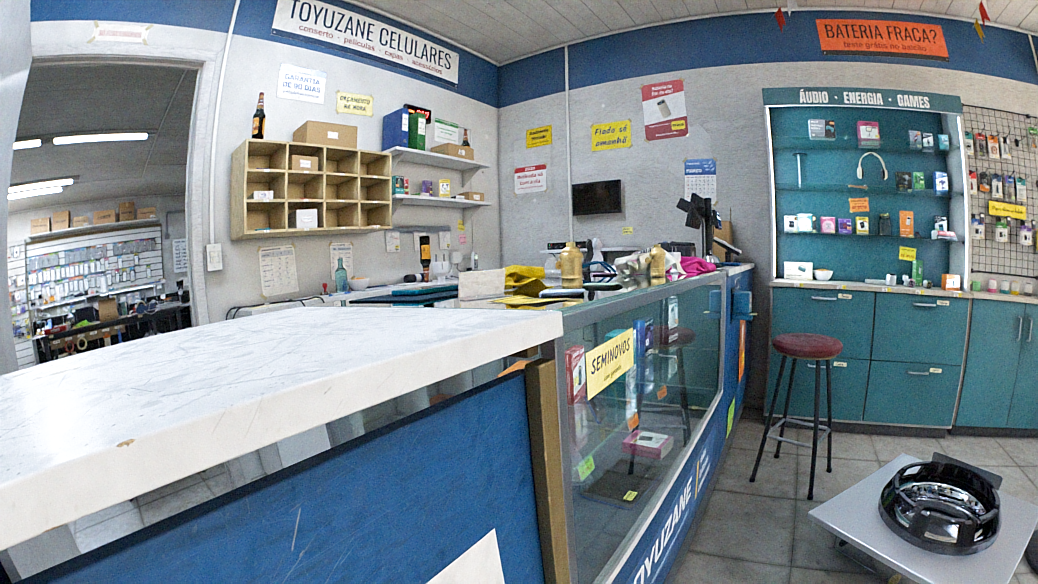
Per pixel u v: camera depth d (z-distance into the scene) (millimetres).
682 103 2513
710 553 1335
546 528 455
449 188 2564
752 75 2271
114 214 3277
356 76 1927
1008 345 1627
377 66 2040
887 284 1978
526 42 2699
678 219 2699
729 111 2396
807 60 2088
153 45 833
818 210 2279
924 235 1996
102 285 3242
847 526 1014
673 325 1286
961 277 1769
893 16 1729
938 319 1783
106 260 3376
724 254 2395
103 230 3252
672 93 2525
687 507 1139
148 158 2736
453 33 2416
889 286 1948
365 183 2051
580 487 925
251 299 1596
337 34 1725
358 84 1954
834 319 2061
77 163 1888
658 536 875
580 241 2746
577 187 2888
